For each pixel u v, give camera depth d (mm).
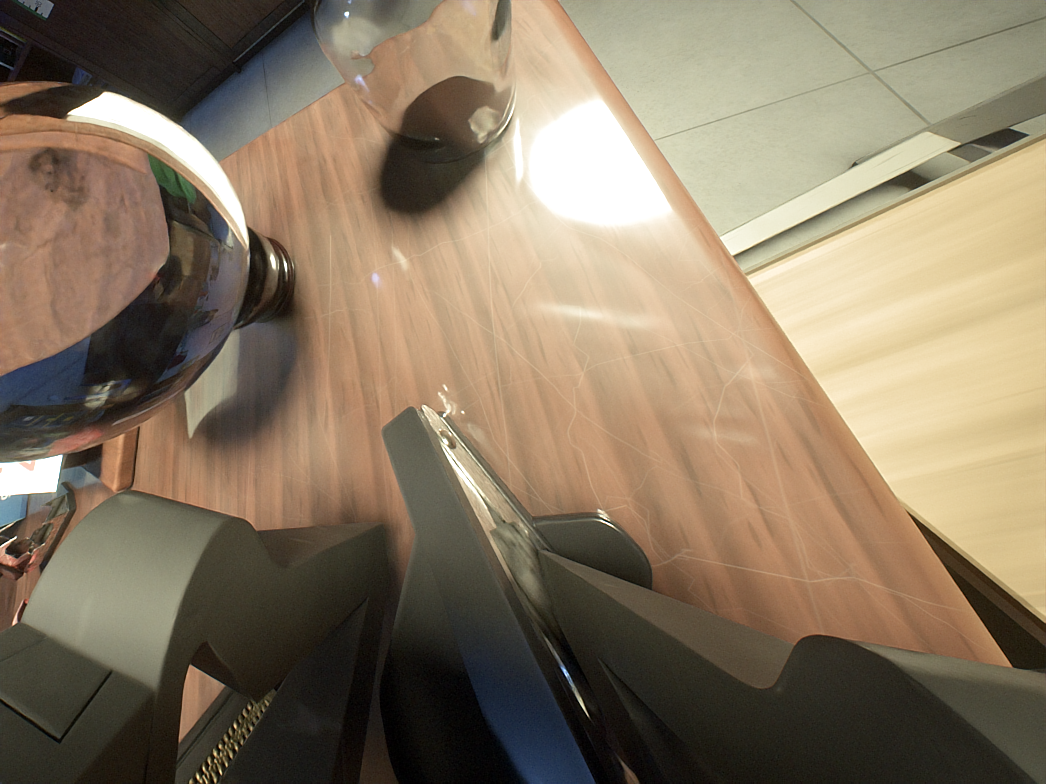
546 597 71
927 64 464
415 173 117
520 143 98
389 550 96
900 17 486
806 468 58
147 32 1378
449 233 105
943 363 123
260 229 163
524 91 101
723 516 62
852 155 485
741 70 574
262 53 1542
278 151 168
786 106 534
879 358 131
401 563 94
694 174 582
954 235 127
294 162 158
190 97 1754
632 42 678
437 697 50
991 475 114
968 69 444
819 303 143
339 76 1190
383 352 110
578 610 53
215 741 88
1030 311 116
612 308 78
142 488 177
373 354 112
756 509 60
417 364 103
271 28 1445
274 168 167
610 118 86
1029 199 120
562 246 86
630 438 72
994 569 111
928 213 132
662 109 627
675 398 69
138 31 1370
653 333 73
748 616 58
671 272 73
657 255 75
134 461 185
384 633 92
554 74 96
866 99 488
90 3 1241
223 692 99
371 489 103
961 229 127
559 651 66
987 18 443
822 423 58
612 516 71
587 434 76
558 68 96
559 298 84
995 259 122
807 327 143
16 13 1245
